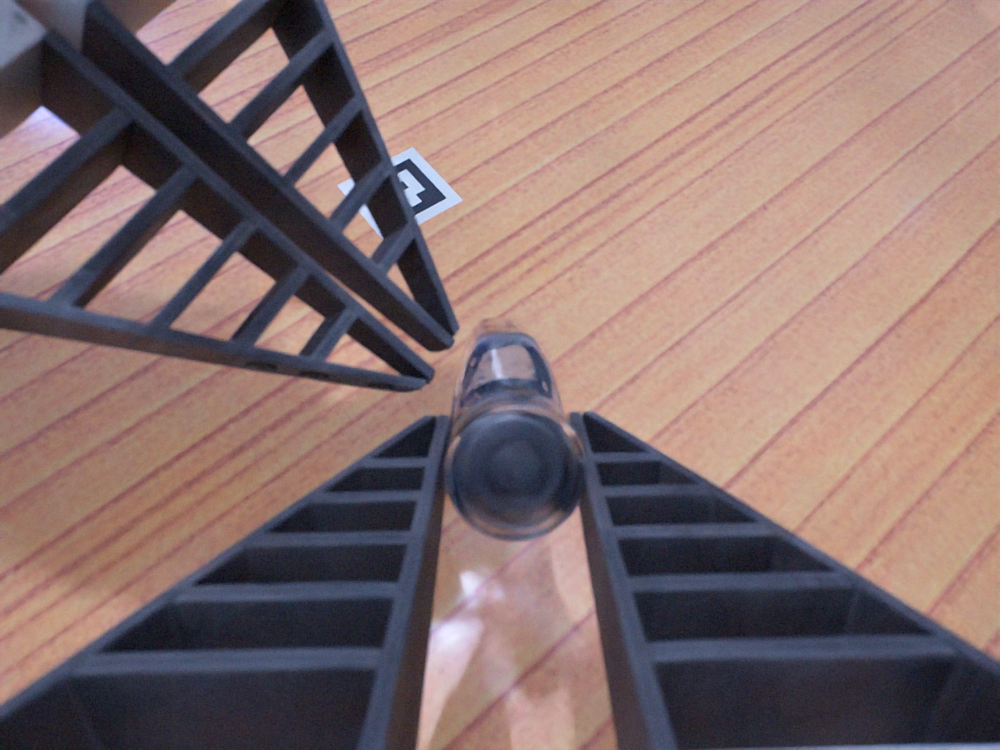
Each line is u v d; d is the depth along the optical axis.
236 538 0.258
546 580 0.253
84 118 0.086
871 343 0.309
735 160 0.365
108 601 0.245
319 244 0.101
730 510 0.084
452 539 0.260
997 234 0.344
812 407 0.292
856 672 0.060
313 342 0.100
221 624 0.070
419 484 0.097
